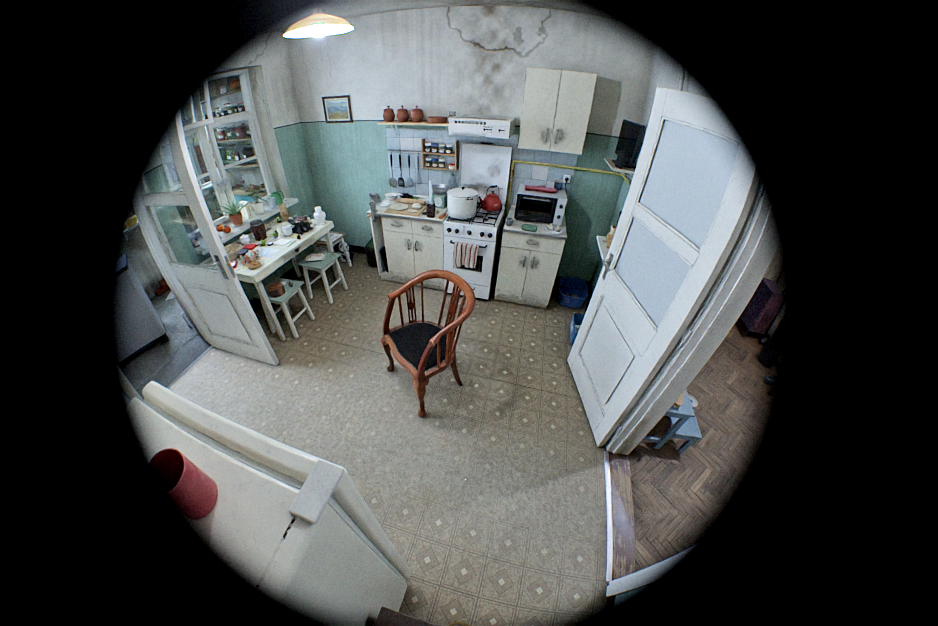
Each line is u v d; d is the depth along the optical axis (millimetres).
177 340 2619
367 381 2331
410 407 2154
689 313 1162
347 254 3599
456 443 1944
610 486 1703
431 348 1724
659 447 1862
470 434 1996
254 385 2261
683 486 1662
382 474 1773
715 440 1891
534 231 2556
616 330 1758
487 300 3191
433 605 1249
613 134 2388
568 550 1441
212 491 396
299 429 1987
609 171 2582
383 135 2948
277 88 2632
